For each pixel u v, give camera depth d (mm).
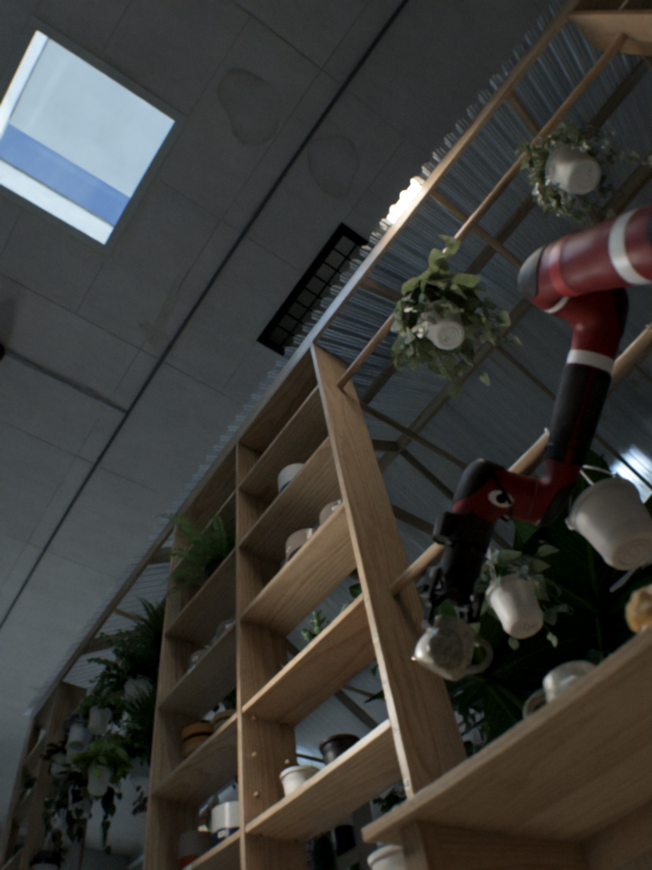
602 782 812
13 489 5855
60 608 6855
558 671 802
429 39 4190
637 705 691
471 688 2049
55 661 7376
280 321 5264
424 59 4263
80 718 3038
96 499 6057
